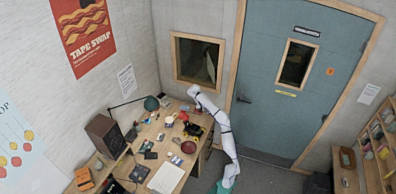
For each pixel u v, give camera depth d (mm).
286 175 2223
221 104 2036
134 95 1786
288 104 1687
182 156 1645
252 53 1526
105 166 1319
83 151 1283
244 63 1617
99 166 1284
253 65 1592
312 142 1830
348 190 1270
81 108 1190
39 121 882
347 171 1414
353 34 1064
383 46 988
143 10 1535
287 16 1218
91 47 1138
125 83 1596
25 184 812
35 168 883
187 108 2084
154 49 1899
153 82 2068
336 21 1074
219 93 1933
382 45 989
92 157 1370
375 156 1100
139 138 1784
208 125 1924
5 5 541
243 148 2369
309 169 2135
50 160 993
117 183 1273
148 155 1609
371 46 1031
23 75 735
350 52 1150
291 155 2104
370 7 895
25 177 813
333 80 1347
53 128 989
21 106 756
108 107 1384
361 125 1452
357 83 1256
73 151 1184
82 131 1240
